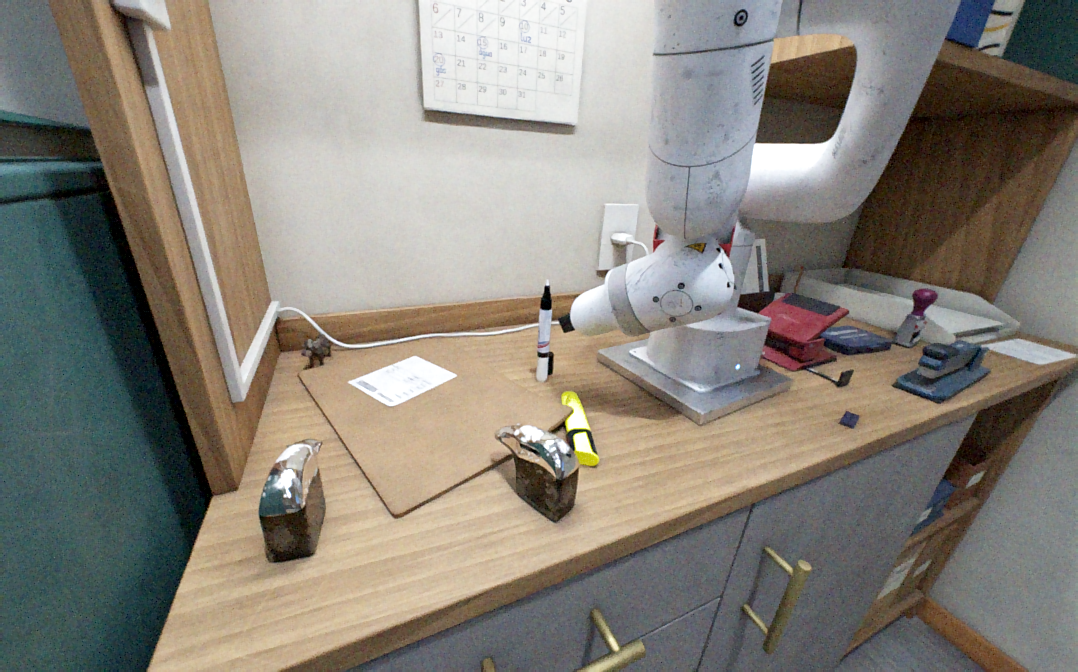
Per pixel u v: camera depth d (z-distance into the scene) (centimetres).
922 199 92.2
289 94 48.5
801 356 59.4
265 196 51.2
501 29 54.4
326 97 50.1
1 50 38.6
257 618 24.3
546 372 52.4
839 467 43.3
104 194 27.6
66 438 21.4
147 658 25.9
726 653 51.0
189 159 31.8
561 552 29.5
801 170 40.6
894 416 49.3
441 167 58.5
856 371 60.7
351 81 50.5
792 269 100.7
